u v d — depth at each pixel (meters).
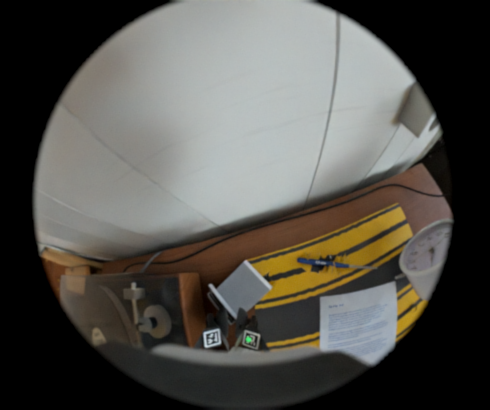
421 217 0.162
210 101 0.084
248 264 0.225
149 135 0.092
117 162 0.101
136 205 0.164
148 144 0.098
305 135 0.128
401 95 0.081
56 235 0.166
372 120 0.116
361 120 0.115
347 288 0.170
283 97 0.090
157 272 0.274
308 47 0.057
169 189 0.155
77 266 0.330
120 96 0.059
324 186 0.240
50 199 0.093
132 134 0.086
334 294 0.173
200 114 0.090
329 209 0.237
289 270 0.212
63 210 0.120
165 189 0.156
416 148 0.181
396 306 0.122
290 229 0.243
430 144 0.164
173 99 0.075
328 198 0.301
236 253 0.250
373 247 0.182
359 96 0.090
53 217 0.120
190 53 0.054
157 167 0.122
